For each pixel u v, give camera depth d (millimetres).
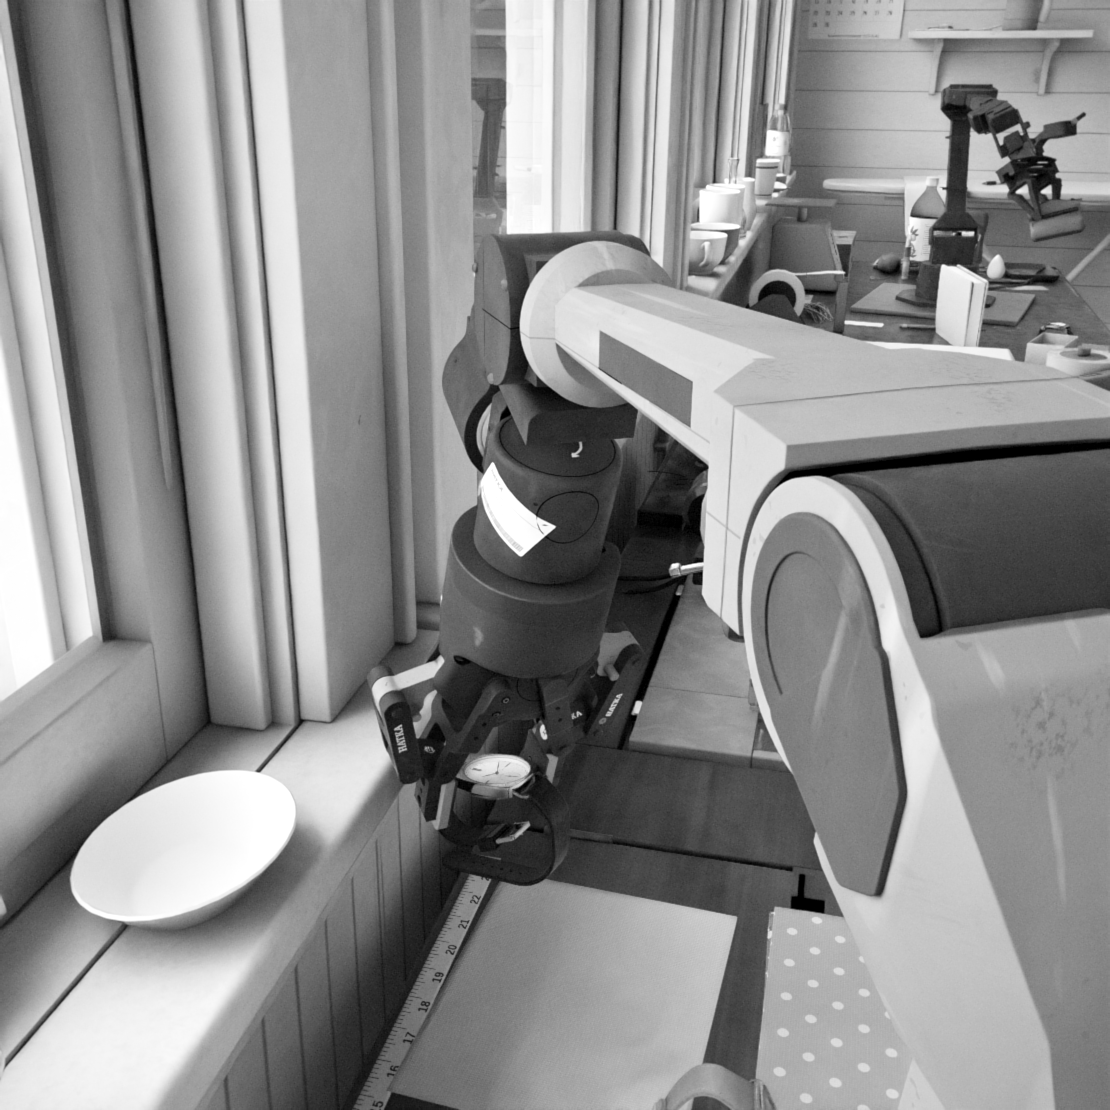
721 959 766
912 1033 217
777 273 2426
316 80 577
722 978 751
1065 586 198
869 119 3951
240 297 586
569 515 491
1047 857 189
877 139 3967
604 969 757
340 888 718
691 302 367
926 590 194
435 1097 664
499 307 446
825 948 776
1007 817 187
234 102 552
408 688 550
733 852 869
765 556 229
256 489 623
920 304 2709
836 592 205
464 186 806
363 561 695
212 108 548
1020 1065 195
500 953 769
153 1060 450
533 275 428
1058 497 208
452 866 639
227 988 485
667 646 1160
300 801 604
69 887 542
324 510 634
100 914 486
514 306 432
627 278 414
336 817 592
